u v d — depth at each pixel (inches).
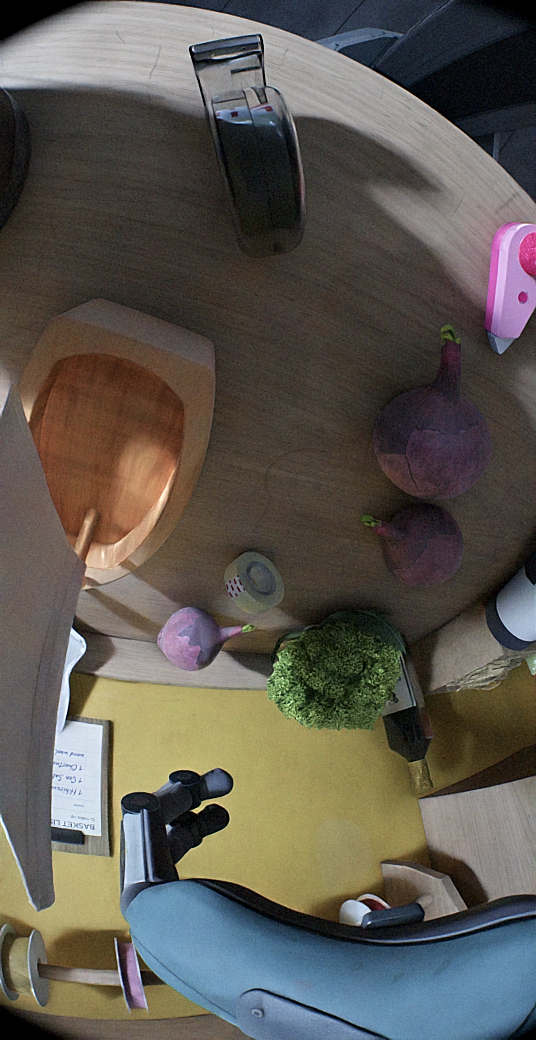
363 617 15.22
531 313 5.82
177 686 17.42
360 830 15.16
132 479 8.06
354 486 10.56
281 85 2.59
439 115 2.93
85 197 3.71
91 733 13.20
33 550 5.28
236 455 9.13
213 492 10.03
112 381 6.06
